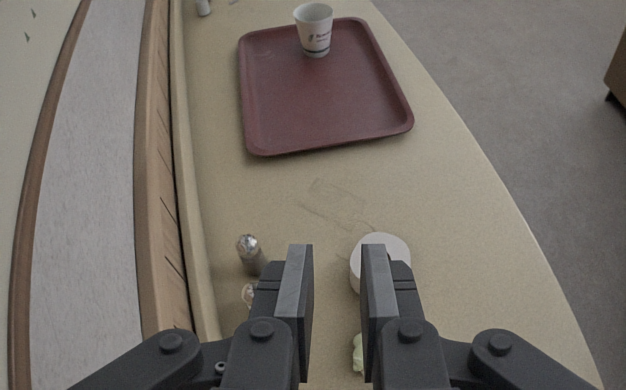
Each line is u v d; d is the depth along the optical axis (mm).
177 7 1036
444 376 67
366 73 884
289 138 787
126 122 478
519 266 604
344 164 747
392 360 73
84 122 339
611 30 2583
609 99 2071
